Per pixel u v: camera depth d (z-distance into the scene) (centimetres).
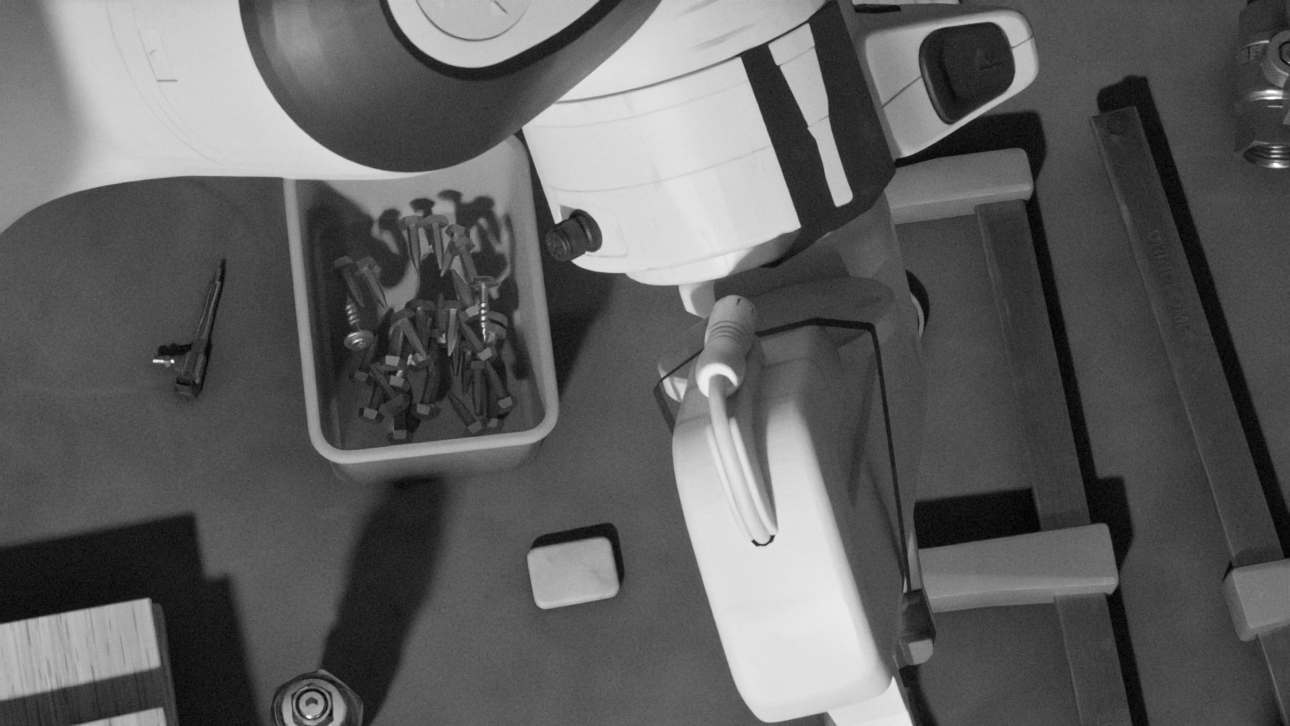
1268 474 135.6
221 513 134.0
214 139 88.4
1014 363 135.2
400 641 132.8
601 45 88.1
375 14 83.8
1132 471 135.5
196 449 134.7
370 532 134.0
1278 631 132.4
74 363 135.6
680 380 96.7
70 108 92.0
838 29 93.1
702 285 101.3
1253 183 139.0
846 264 100.2
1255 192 138.9
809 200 92.8
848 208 94.2
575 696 132.4
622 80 91.7
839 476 91.1
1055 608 132.7
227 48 85.0
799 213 92.6
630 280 137.1
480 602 133.3
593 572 133.1
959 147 139.1
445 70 84.8
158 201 137.5
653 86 91.6
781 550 89.6
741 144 92.1
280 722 122.8
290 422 135.1
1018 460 135.5
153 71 88.0
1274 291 137.7
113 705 128.0
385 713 132.0
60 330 135.9
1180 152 139.3
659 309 136.8
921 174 136.5
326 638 132.7
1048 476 133.9
